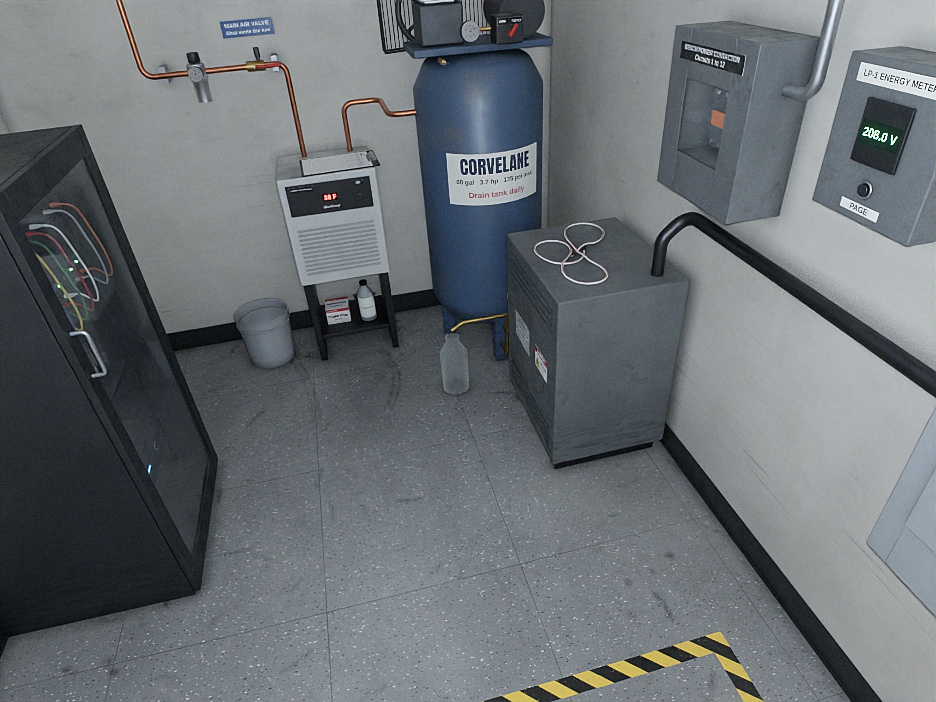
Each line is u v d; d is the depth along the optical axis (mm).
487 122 2169
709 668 1606
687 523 2001
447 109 2168
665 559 1893
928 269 1107
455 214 2399
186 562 1791
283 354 2859
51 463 1486
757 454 1736
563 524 2027
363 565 1935
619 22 2045
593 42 2263
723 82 1350
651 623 1721
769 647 1642
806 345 1460
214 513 2146
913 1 1035
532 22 2151
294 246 2528
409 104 2669
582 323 1846
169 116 2461
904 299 1169
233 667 1678
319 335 2815
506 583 1854
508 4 2099
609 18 2108
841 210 1144
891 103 992
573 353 1904
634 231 2228
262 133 2586
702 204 1520
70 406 1413
